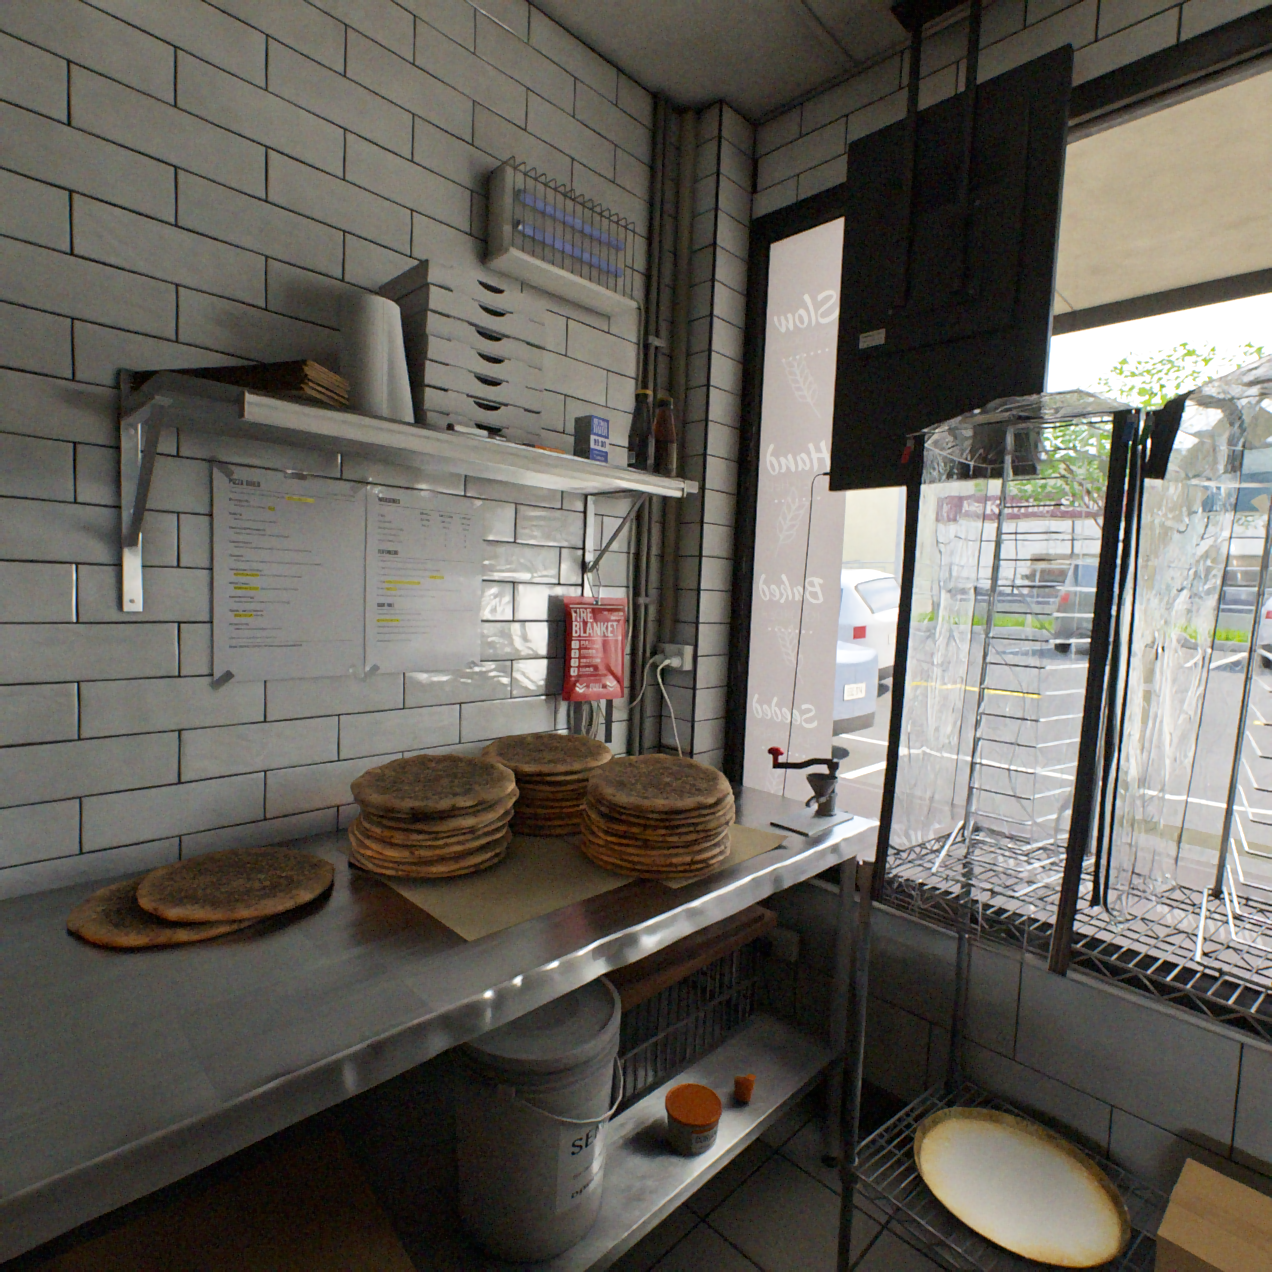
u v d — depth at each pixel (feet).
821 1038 6.041
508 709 6.184
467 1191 4.036
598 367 6.609
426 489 5.489
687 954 5.394
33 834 3.979
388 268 5.142
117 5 3.956
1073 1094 5.275
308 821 5.047
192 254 4.295
